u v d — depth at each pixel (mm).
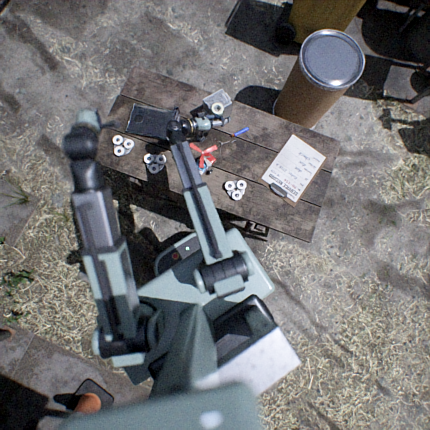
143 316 705
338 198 2081
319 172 1244
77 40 2152
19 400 1739
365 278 2001
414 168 2158
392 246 2050
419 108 2237
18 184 1954
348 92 2225
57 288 1863
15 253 1881
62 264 1889
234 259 706
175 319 838
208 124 993
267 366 583
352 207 2077
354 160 2137
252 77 2192
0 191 1931
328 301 1960
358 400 1870
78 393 1748
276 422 1818
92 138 543
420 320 1978
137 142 1215
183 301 848
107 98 2093
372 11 2356
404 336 1954
